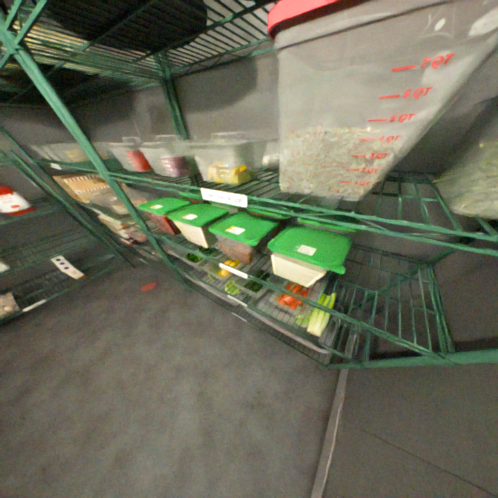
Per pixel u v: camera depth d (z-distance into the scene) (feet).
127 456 2.409
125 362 3.425
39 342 3.823
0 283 4.475
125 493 2.158
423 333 1.983
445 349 1.183
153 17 1.118
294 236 1.546
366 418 2.040
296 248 1.380
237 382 3.089
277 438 2.506
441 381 1.510
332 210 0.821
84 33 1.274
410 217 1.813
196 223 1.825
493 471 0.981
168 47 1.462
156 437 2.553
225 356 3.459
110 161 2.924
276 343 3.641
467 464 1.089
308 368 3.237
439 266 2.007
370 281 2.738
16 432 2.644
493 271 1.643
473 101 1.142
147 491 2.165
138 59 1.679
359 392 2.417
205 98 2.081
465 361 1.052
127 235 4.611
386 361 1.634
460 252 1.795
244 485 2.180
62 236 5.022
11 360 3.525
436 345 1.748
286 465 2.300
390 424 1.719
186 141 2.596
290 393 2.935
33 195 4.176
